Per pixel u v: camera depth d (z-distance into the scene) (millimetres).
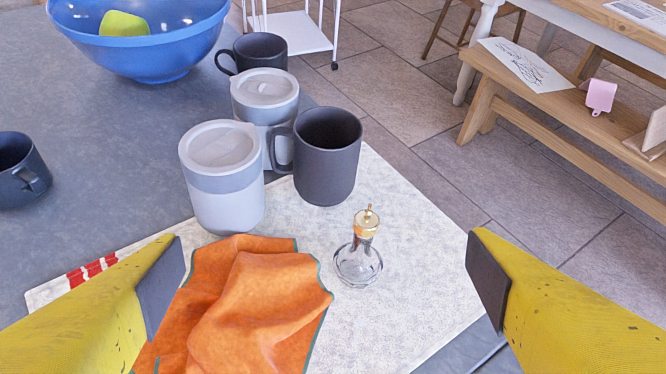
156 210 550
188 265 492
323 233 536
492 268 101
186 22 817
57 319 81
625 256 1696
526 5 1796
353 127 540
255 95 539
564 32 3062
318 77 2450
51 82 728
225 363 384
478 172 1983
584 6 1539
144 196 565
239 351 394
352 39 2786
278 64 664
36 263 486
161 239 116
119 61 637
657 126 1399
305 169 518
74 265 488
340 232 539
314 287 477
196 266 484
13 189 510
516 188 1925
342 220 552
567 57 2805
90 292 90
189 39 640
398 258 517
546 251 1690
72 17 706
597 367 67
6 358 71
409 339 447
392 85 2440
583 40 2994
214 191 449
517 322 90
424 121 2225
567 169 2036
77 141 630
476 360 440
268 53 724
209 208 473
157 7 814
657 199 1547
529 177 1981
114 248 507
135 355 94
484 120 2073
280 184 589
